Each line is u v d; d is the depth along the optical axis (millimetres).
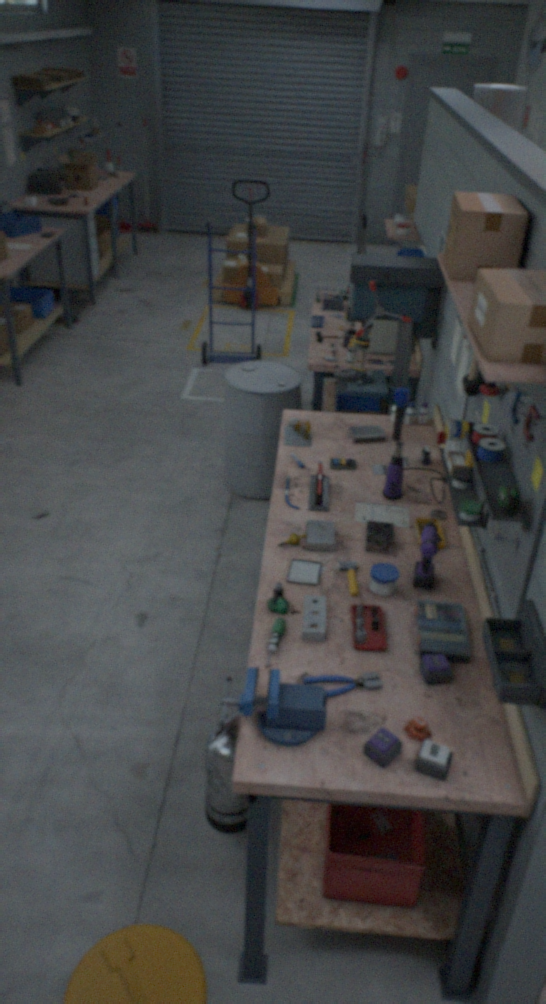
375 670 2334
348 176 9973
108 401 5943
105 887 2694
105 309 7704
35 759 3125
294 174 9992
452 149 3996
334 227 10290
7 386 6074
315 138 9772
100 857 2785
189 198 10208
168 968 2094
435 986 2476
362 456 3476
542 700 1909
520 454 2238
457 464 2813
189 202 10243
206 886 2711
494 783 2016
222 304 8028
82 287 7676
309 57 9341
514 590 2208
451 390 3499
